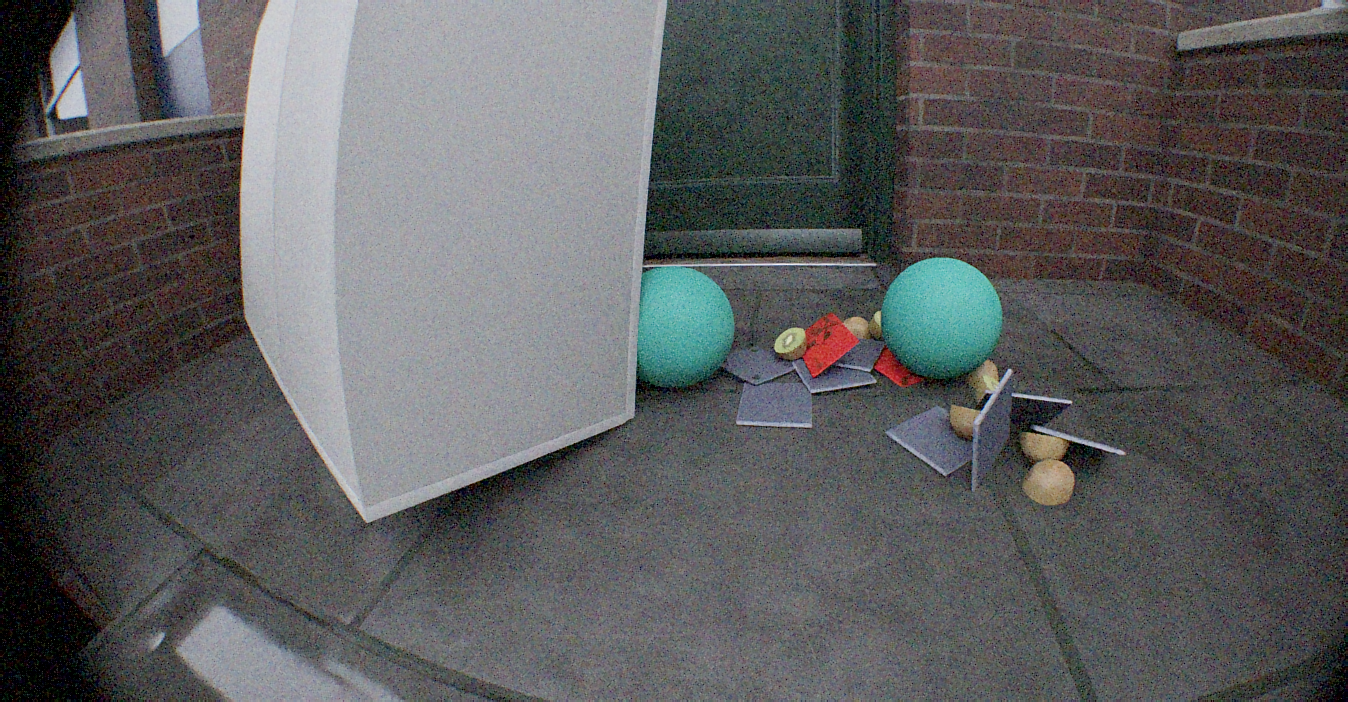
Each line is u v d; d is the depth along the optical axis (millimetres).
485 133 336
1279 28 419
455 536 393
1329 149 387
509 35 330
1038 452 414
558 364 456
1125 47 739
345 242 257
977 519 378
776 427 551
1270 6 573
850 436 522
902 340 576
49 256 451
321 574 328
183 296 806
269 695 208
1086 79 794
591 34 406
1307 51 382
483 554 374
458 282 343
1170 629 226
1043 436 411
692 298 572
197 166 810
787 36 1060
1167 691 186
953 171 948
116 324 623
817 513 414
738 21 1061
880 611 307
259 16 983
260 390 680
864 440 512
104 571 251
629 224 516
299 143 322
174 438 512
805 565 358
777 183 1225
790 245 1270
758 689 259
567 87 398
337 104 239
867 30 1014
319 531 379
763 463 490
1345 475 276
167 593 259
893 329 587
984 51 823
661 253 1335
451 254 333
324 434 338
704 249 1310
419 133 287
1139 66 748
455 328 347
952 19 808
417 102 280
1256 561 244
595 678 268
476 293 360
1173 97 753
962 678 244
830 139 1157
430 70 281
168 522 345
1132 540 313
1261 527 272
